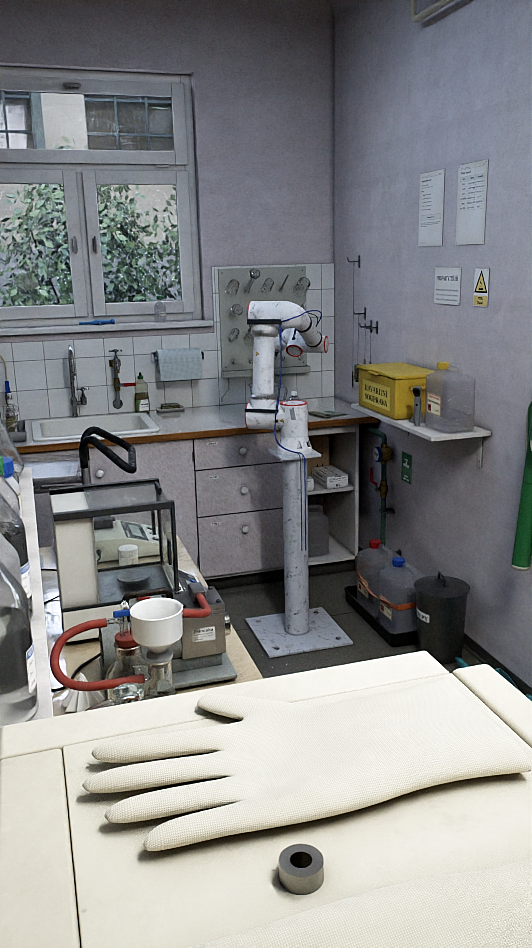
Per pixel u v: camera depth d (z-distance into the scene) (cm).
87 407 429.0
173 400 441.7
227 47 408.0
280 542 412.4
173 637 134.5
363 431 432.9
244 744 58.1
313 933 41.2
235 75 412.2
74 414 421.7
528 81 272.5
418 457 374.2
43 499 371.7
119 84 401.7
